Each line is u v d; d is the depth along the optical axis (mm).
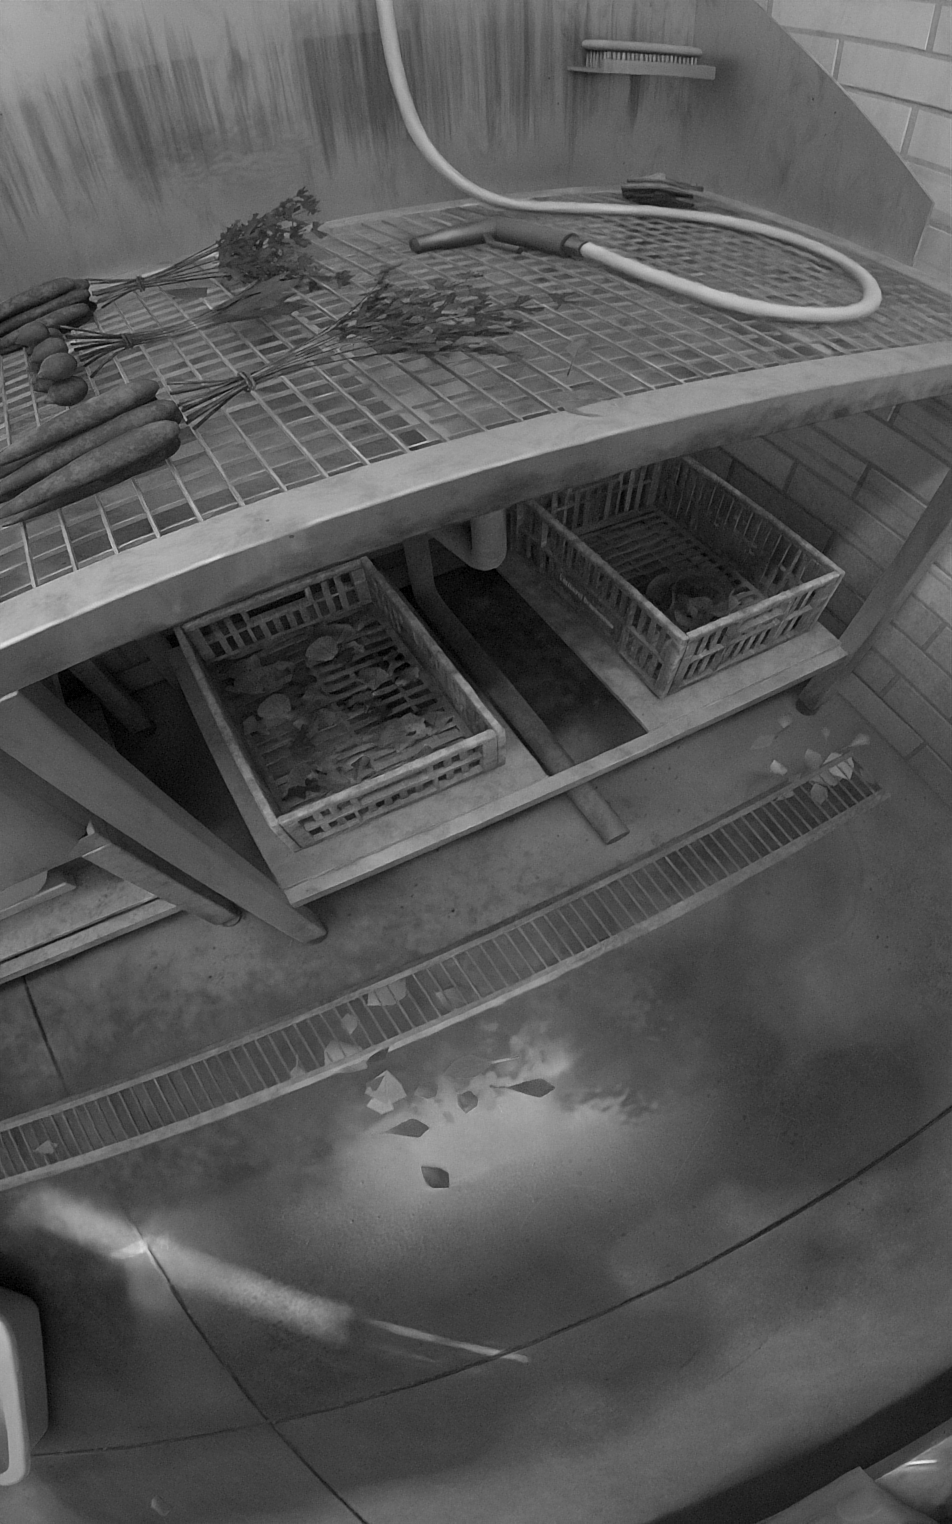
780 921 1069
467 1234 834
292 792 922
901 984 1000
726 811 1175
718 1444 609
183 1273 790
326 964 1058
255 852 1161
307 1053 982
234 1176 880
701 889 1103
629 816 1177
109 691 1130
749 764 1221
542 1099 941
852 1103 906
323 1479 591
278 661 1031
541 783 969
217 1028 1004
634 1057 967
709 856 1132
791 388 431
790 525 1161
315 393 712
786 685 1049
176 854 611
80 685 1250
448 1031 998
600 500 1150
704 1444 611
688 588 1026
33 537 379
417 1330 750
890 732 1213
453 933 1081
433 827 935
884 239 607
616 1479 583
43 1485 516
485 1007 1015
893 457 886
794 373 443
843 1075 931
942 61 392
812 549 958
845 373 447
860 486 976
